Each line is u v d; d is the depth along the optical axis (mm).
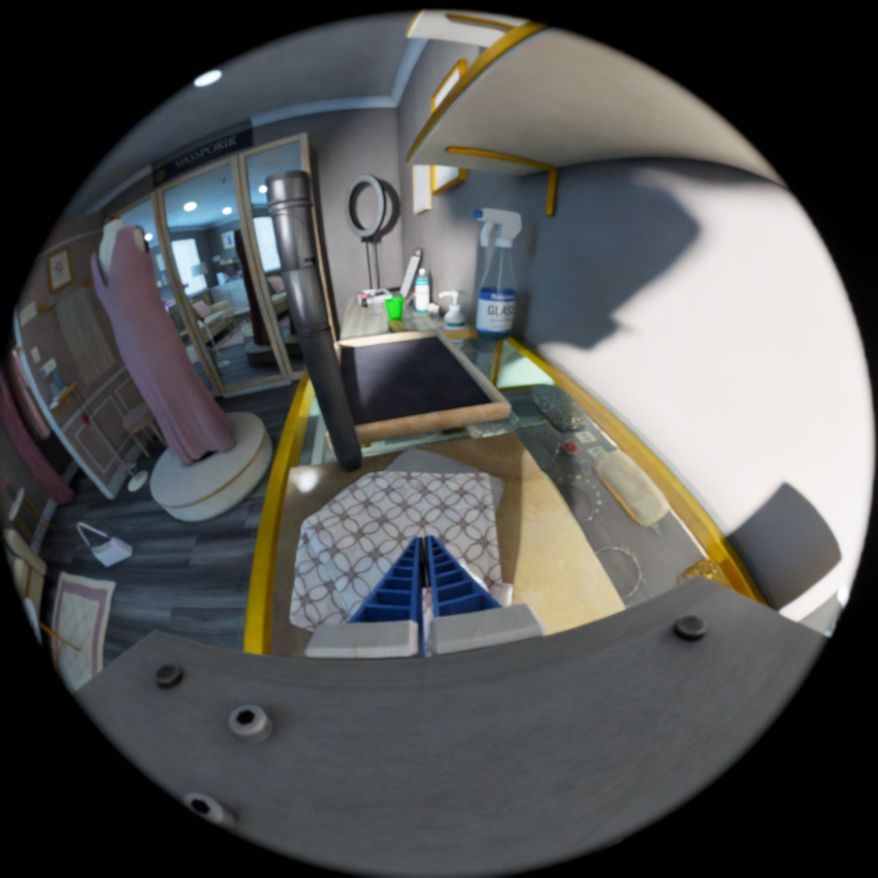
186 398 1122
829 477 70
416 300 1256
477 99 122
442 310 1141
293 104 794
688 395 228
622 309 292
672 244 186
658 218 186
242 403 2165
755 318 128
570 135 163
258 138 948
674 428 255
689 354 216
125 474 1421
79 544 904
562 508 222
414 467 240
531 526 210
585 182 257
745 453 167
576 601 160
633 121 89
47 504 921
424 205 1020
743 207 83
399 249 1891
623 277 272
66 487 1084
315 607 155
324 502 228
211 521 1239
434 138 224
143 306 754
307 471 256
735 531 178
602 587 166
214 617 861
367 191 1508
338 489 240
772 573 124
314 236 125
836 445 62
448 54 303
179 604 864
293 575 176
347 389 356
